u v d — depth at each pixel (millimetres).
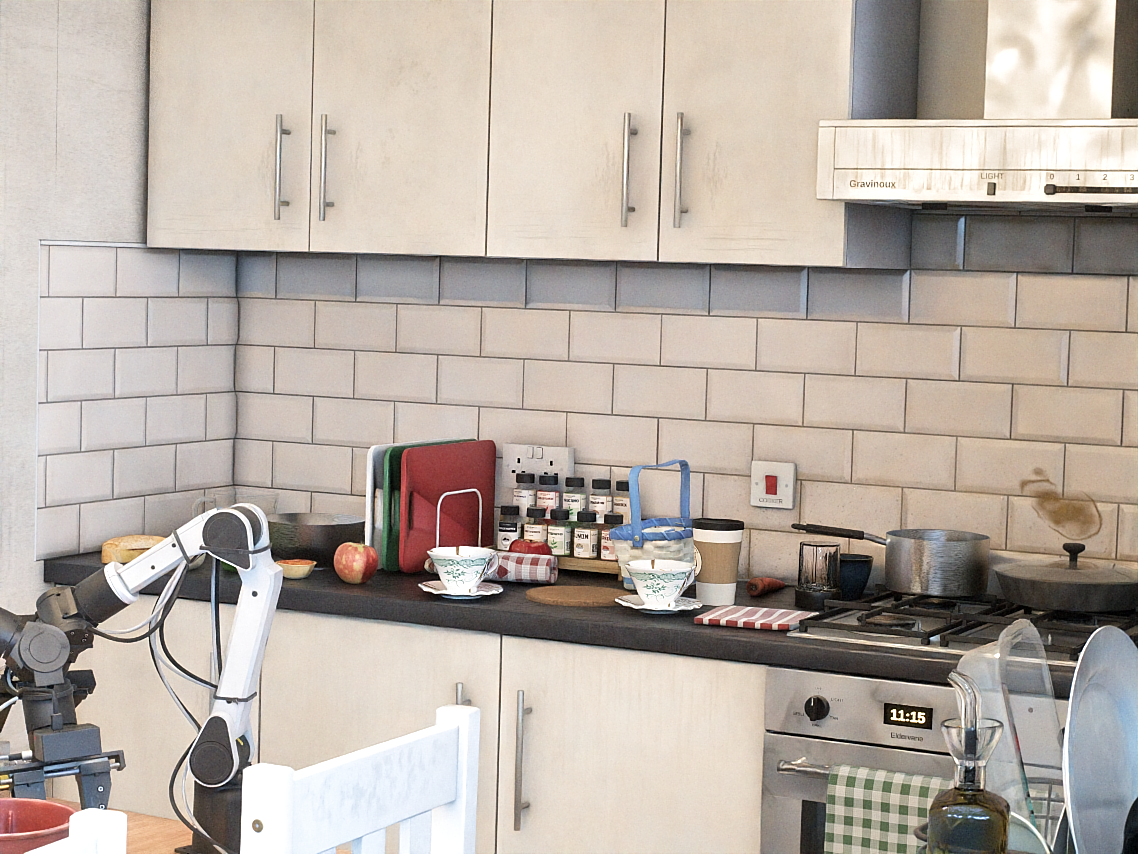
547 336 4618
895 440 4291
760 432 4414
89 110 4493
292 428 4910
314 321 4879
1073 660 3606
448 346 4725
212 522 2885
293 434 4910
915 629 3864
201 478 4879
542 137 4227
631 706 3903
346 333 4838
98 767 2700
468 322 4701
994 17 3970
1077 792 2018
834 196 3821
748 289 4413
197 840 2932
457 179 4314
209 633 4302
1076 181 3634
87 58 4480
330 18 4427
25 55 4325
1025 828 2023
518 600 4113
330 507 4875
